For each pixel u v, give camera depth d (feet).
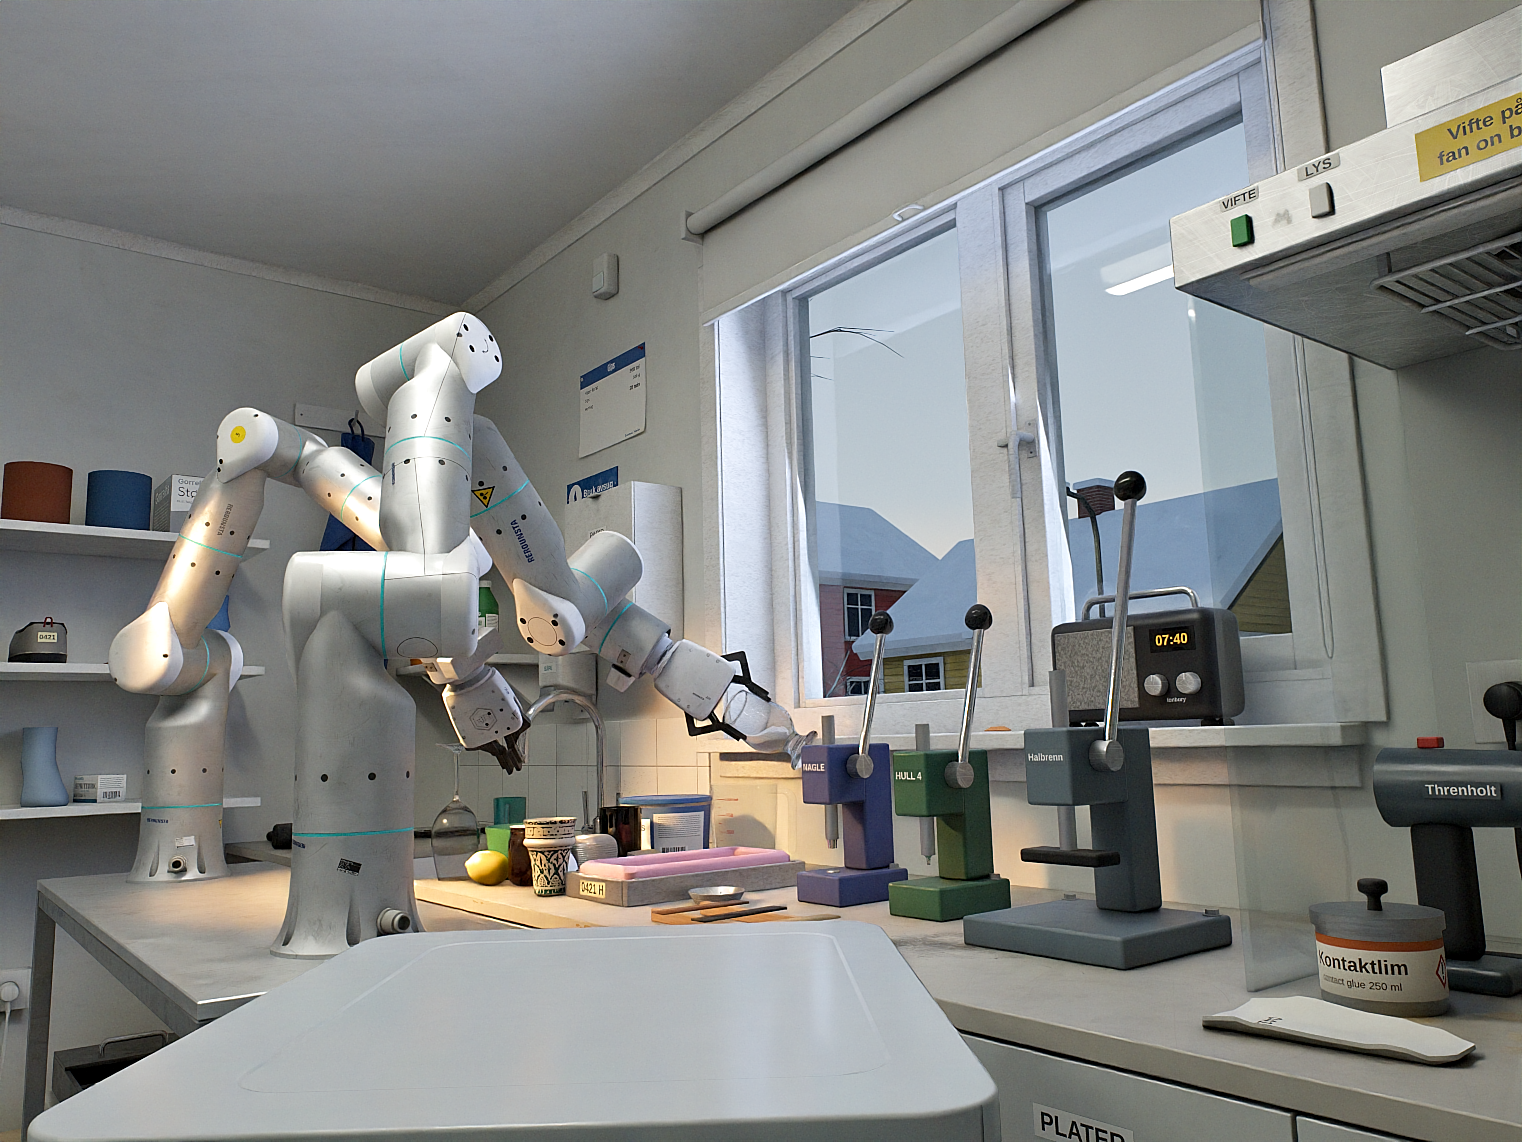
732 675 5.854
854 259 7.506
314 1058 1.780
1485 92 2.824
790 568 7.746
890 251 7.277
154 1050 8.058
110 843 8.926
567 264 9.743
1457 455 4.145
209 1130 1.446
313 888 3.871
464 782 10.602
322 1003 2.152
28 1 6.561
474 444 5.121
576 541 8.425
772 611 7.842
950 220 6.859
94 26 6.802
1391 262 3.309
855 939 2.675
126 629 6.179
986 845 4.814
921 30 6.511
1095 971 3.528
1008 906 4.750
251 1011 2.102
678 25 6.942
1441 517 4.173
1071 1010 3.046
